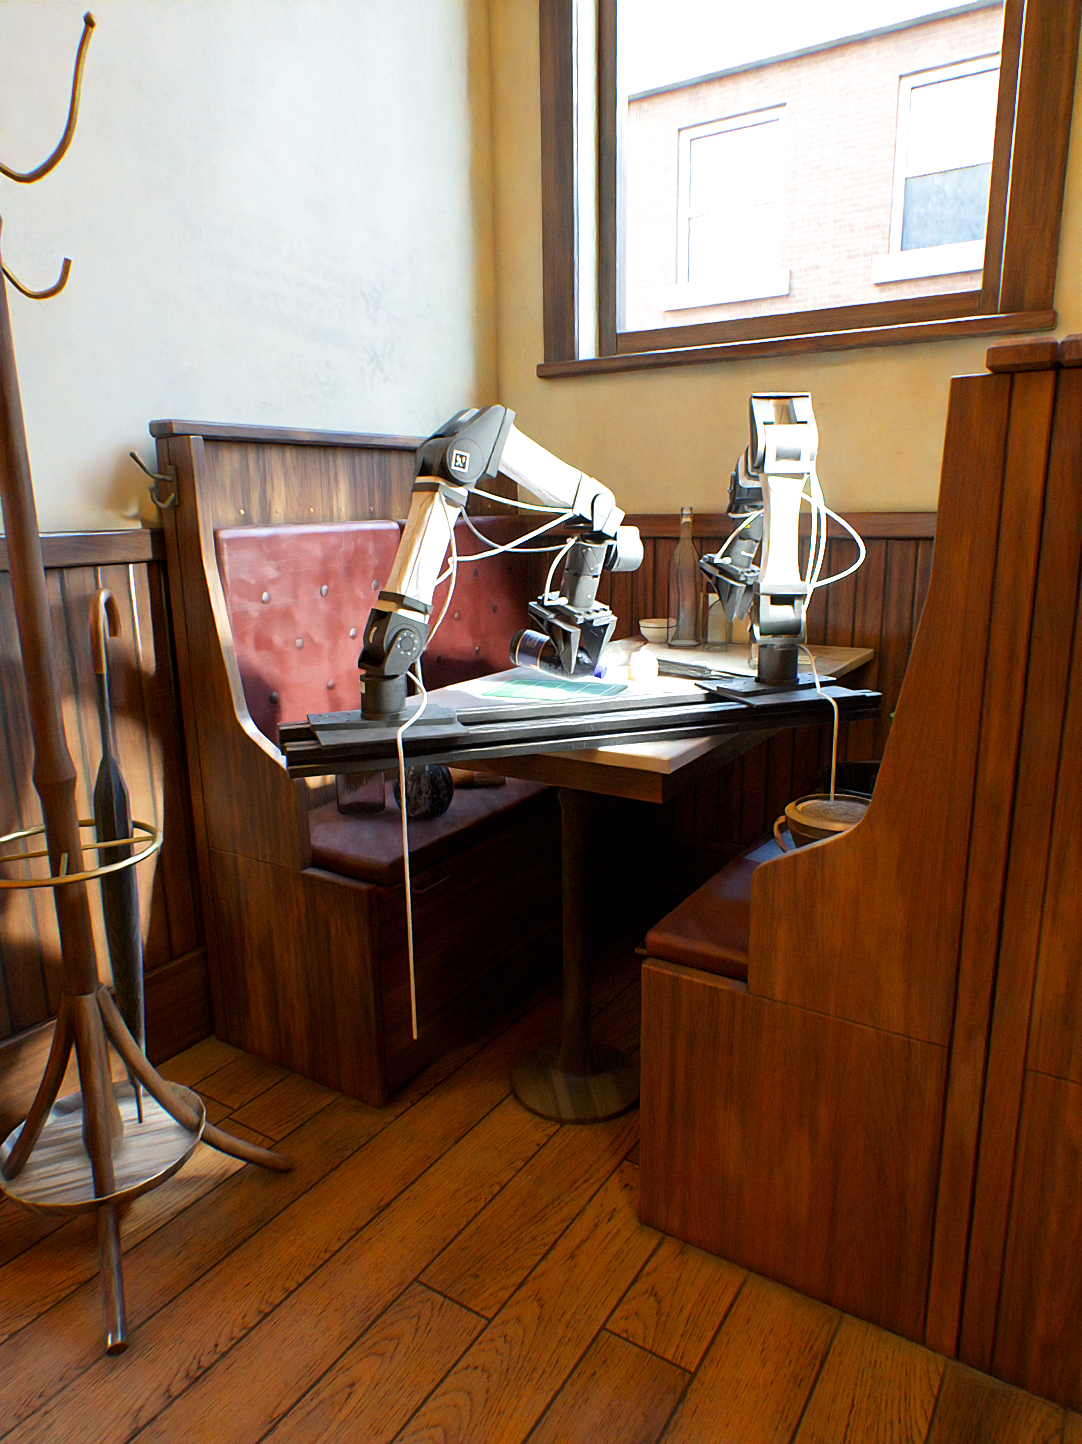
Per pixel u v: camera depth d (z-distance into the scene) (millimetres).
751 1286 1364
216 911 1924
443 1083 1852
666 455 2425
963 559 1046
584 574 1494
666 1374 1229
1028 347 964
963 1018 1147
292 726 1359
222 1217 1513
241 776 1796
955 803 1102
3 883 1245
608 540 1495
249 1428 1167
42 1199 1380
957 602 1058
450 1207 1526
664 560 2482
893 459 2135
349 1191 1566
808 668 1979
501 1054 1946
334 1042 1804
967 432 1020
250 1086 1853
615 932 2486
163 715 1857
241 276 1901
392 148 2210
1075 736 1021
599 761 1380
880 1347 1263
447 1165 1623
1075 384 959
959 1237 1205
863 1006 1213
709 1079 1362
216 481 1816
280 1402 1200
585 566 1480
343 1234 1474
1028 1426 1153
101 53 1615
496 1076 1872
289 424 2044
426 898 1821
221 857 1880
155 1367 1251
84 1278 1398
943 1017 1160
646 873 2651
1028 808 1061
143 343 1739
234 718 1774
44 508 1619
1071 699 1016
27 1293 1373
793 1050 1280
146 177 1708
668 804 2620
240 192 1877
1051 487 988
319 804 2142
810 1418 1167
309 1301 1351
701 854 2579
